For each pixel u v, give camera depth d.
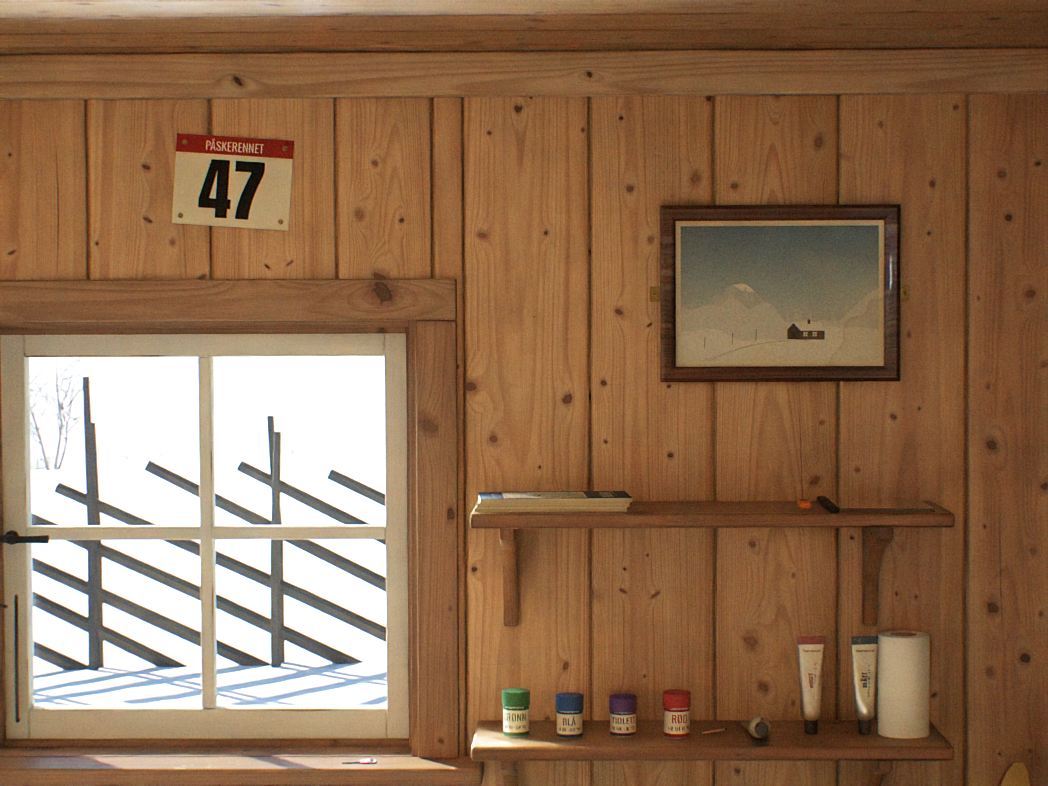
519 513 2.859
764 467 3.037
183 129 3.032
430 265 3.039
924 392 3.028
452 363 3.023
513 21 2.703
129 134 3.033
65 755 3.077
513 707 2.926
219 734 3.149
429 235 3.037
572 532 3.047
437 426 3.027
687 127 3.019
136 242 3.039
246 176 3.028
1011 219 3.016
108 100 3.032
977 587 3.038
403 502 3.130
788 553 3.041
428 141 3.031
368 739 3.134
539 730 2.976
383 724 3.144
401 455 3.127
